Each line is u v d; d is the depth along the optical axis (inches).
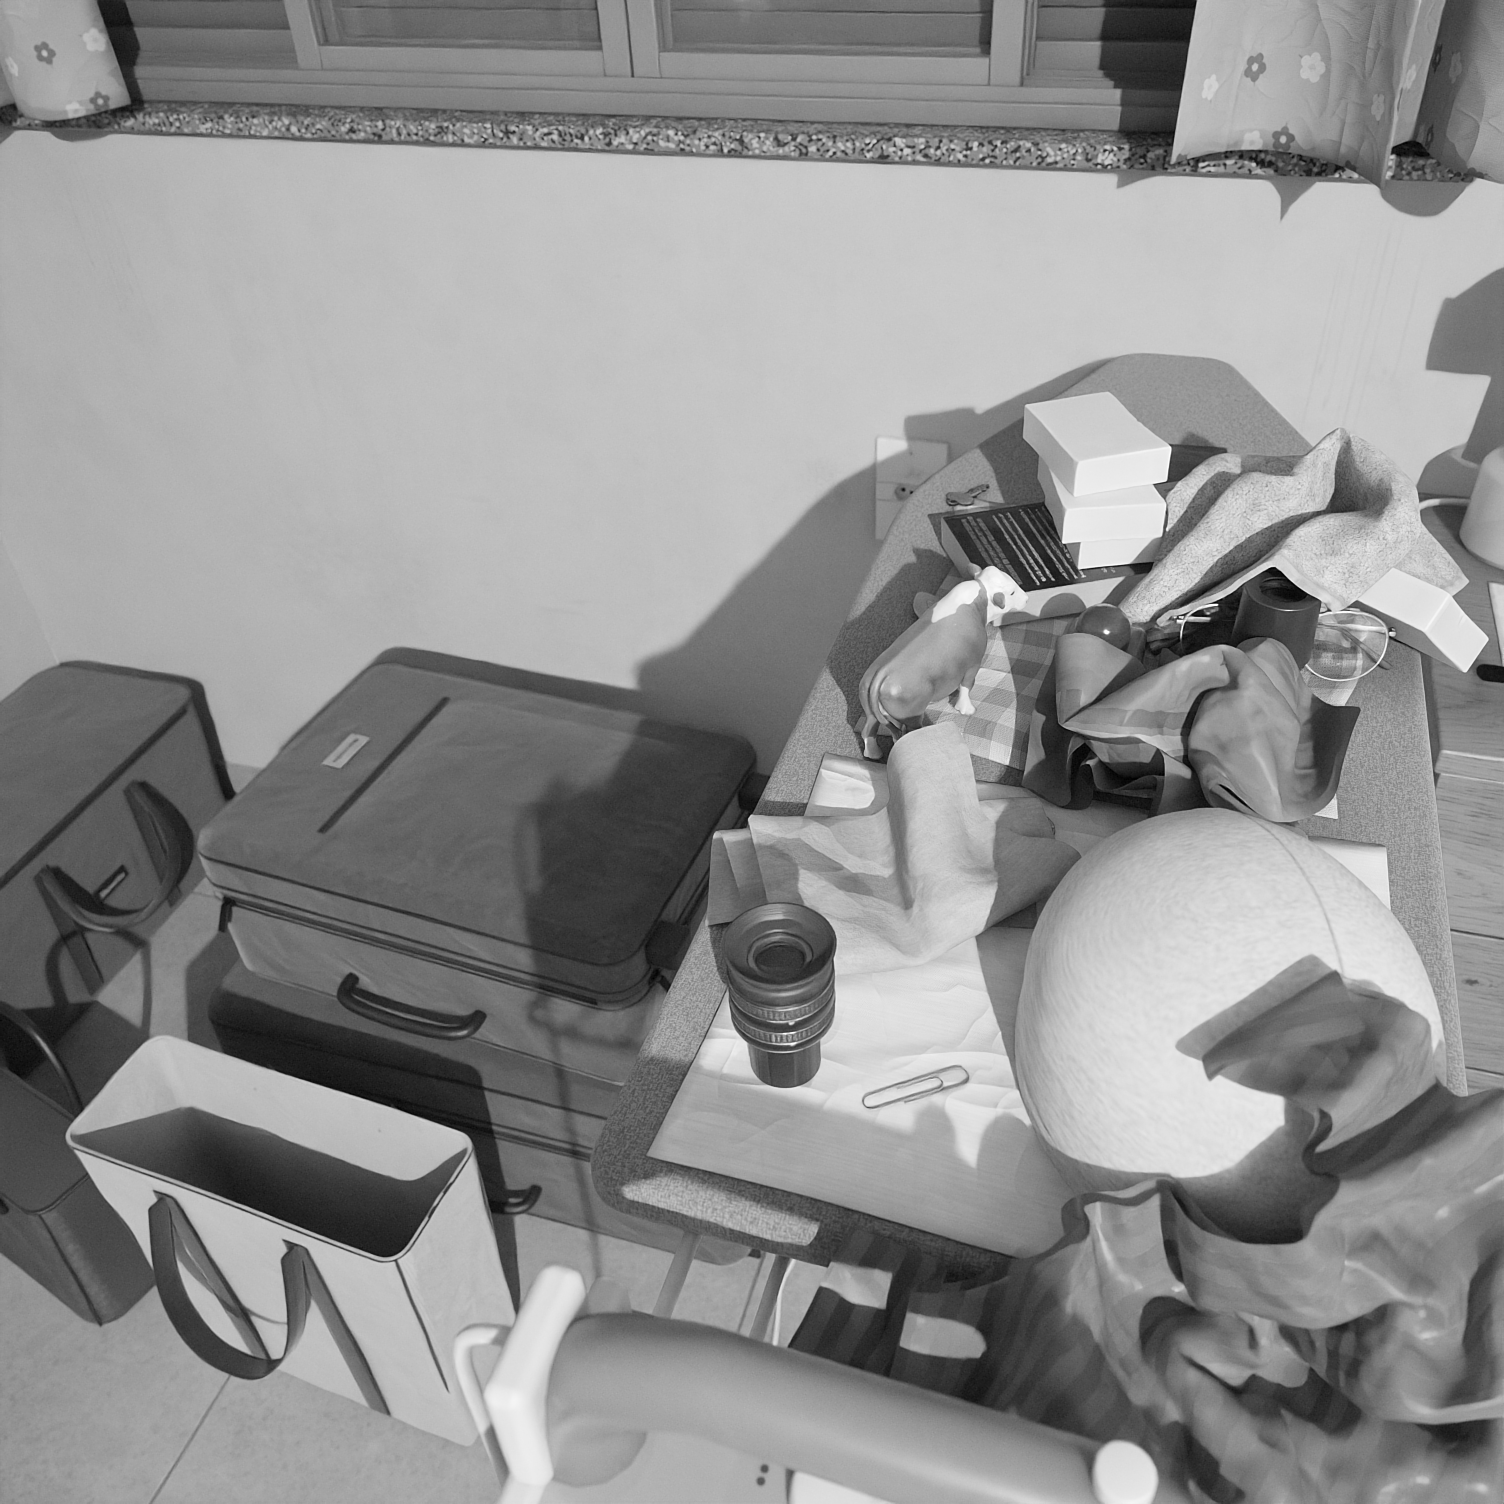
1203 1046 19.38
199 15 58.82
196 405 66.00
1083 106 46.84
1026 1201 21.59
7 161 60.70
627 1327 15.91
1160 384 45.55
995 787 29.57
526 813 53.13
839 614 61.99
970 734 30.99
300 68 55.07
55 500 73.03
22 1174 53.27
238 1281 50.20
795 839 27.30
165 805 73.73
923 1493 14.48
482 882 50.77
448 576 67.80
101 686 74.73
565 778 54.72
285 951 55.68
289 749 57.76
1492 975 42.91
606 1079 52.31
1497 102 37.89
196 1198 46.05
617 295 55.64
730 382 56.49
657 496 61.07
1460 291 46.06
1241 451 41.49
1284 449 41.46
